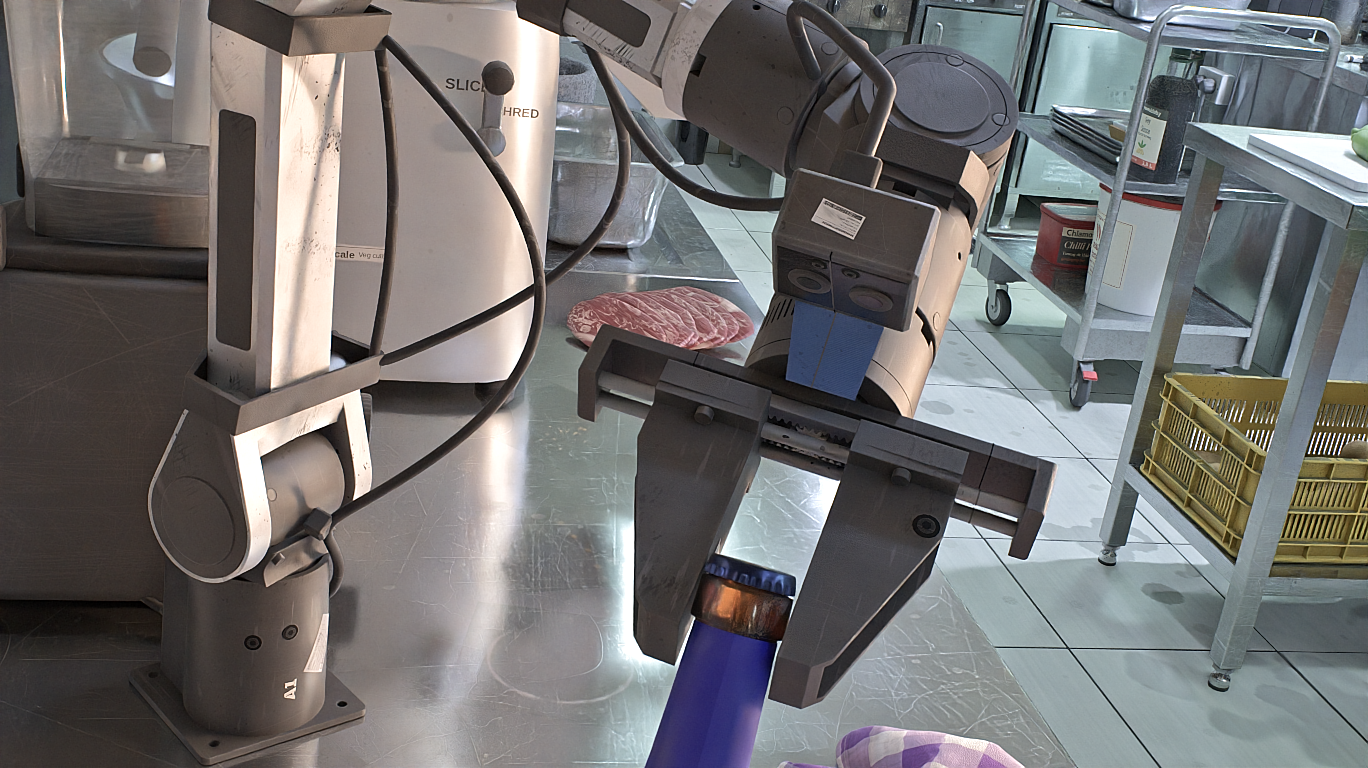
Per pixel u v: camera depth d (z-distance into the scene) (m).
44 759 0.773
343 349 0.809
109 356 0.846
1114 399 3.972
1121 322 3.792
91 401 0.847
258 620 0.780
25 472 0.851
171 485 0.753
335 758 0.802
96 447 0.854
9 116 1.463
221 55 0.696
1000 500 0.491
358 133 1.145
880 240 0.439
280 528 0.763
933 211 0.441
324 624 0.813
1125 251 3.856
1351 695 2.759
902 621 1.007
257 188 0.707
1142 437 2.997
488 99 1.141
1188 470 2.843
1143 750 2.511
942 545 3.088
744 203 0.652
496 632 0.932
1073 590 2.985
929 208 0.441
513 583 0.988
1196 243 2.861
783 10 0.592
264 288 0.723
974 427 3.678
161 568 0.885
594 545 1.047
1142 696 2.663
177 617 0.821
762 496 1.150
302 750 0.805
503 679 0.887
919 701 0.922
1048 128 4.192
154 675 0.845
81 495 0.862
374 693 0.859
